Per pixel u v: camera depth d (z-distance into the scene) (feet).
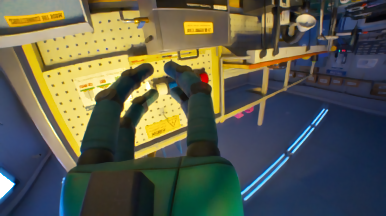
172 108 2.249
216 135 0.225
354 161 5.115
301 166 5.755
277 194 4.816
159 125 2.219
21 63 1.124
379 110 7.677
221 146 8.193
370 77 7.694
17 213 4.722
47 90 1.305
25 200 5.286
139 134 2.089
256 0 1.950
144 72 0.400
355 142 6.126
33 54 1.131
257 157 6.900
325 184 4.584
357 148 5.730
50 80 1.292
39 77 1.225
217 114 3.303
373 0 2.225
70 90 1.436
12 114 6.281
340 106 10.033
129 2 1.610
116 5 1.612
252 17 2.751
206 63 2.308
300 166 5.770
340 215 3.483
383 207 3.491
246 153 7.316
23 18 0.739
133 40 1.777
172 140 2.492
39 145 7.928
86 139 0.205
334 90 10.109
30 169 6.431
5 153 5.272
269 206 4.454
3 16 0.689
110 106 0.270
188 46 1.140
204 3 1.076
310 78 11.465
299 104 11.784
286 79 4.215
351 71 8.649
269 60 2.230
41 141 8.275
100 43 1.585
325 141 6.834
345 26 5.529
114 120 0.257
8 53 1.029
